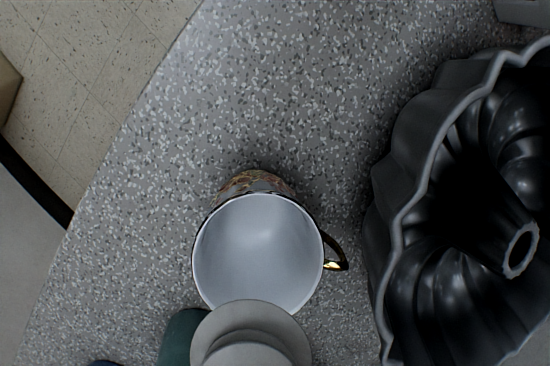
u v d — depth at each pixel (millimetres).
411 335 269
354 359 345
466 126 255
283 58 221
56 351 279
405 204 162
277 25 213
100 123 1060
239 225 247
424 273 307
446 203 247
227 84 221
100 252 248
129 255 253
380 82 238
